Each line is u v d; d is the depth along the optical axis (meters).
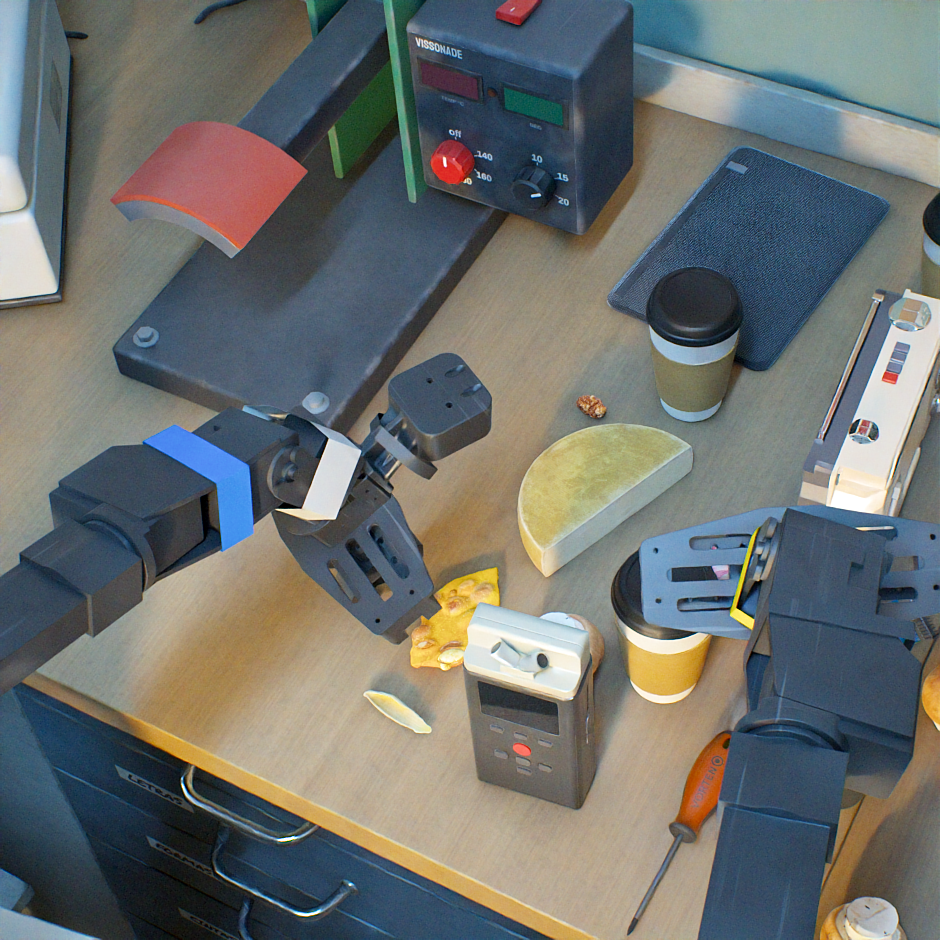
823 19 1.384
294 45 1.599
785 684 0.711
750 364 1.319
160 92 1.571
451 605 1.199
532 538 1.203
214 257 1.394
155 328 1.351
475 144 1.330
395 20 1.282
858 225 1.399
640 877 1.077
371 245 1.390
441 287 1.370
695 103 1.490
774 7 1.399
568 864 1.086
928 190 1.427
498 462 1.285
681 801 1.091
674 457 1.240
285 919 1.450
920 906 1.053
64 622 0.811
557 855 1.090
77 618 0.819
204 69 1.587
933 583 0.880
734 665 1.165
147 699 1.181
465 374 0.995
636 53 1.482
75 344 1.388
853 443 1.136
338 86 1.274
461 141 1.335
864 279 1.371
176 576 1.242
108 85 1.582
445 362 0.999
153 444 0.901
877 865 1.071
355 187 1.432
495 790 1.121
